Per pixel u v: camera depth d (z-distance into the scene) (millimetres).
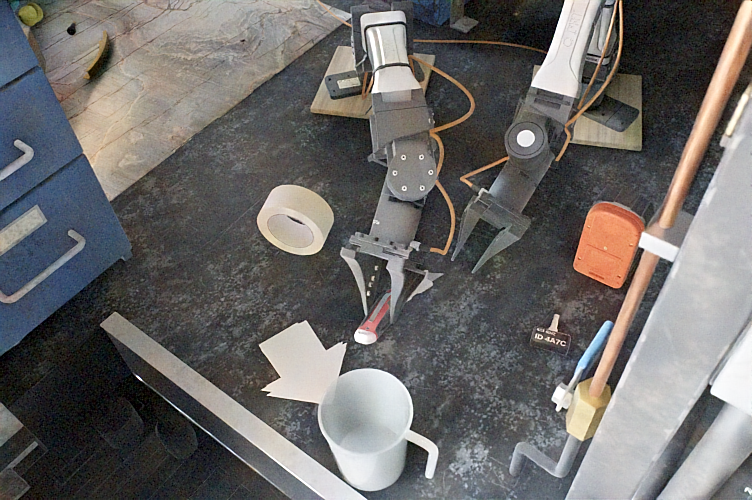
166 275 1163
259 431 978
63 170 973
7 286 984
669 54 1479
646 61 1467
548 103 1013
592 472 503
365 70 1093
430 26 1582
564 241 1172
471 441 958
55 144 942
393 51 953
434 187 1264
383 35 976
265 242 1199
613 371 1015
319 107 1400
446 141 1339
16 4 1659
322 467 942
